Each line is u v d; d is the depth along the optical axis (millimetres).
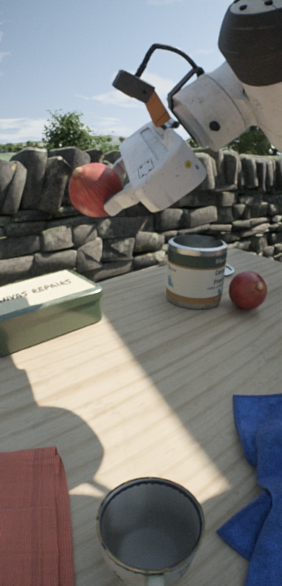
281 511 177
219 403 332
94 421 308
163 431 297
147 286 645
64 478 240
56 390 351
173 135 288
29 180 1042
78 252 1268
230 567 166
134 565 167
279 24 154
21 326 411
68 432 293
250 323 501
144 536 188
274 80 195
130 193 331
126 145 404
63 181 1115
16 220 1087
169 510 186
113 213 357
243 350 429
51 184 1077
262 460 235
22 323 408
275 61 177
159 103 307
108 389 356
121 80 279
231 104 288
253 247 2063
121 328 487
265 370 384
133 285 650
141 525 194
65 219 1210
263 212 2053
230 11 176
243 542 180
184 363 404
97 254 1321
